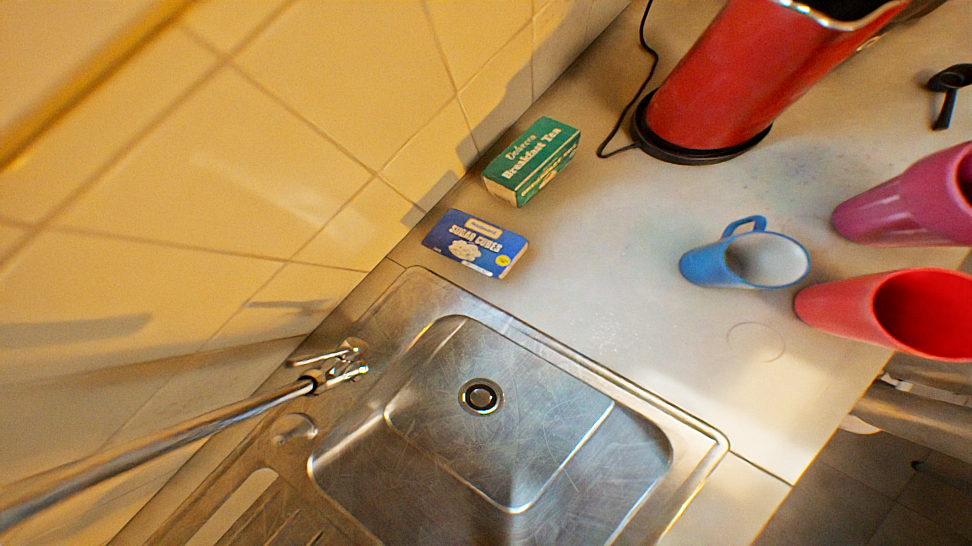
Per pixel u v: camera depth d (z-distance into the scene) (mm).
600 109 452
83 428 244
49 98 112
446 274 424
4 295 152
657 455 348
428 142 334
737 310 355
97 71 129
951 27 400
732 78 279
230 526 383
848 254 351
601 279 389
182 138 164
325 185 263
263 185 219
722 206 388
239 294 274
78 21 105
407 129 294
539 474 487
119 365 230
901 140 374
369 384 399
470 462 507
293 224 266
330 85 206
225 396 373
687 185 402
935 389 994
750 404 329
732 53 264
